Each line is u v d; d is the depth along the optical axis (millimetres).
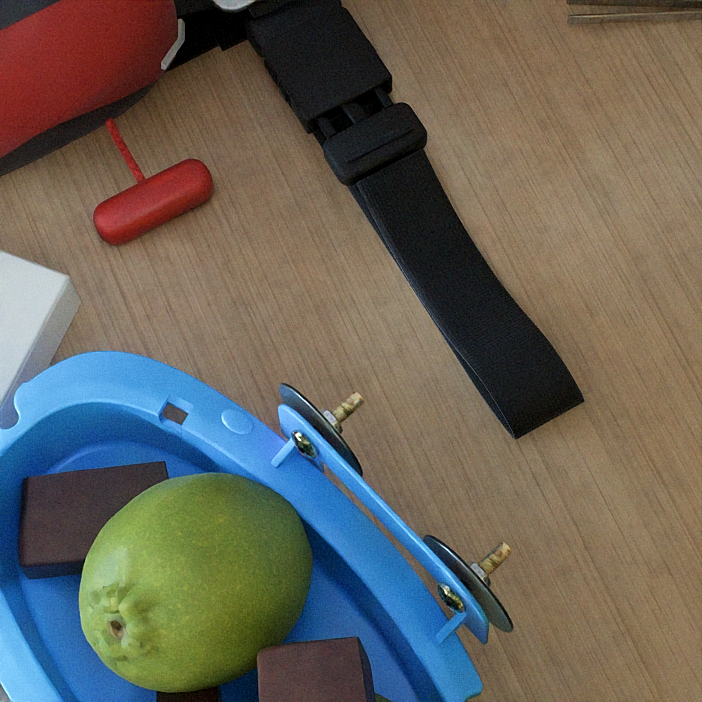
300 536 477
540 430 542
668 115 582
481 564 467
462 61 592
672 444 539
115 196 563
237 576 452
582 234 567
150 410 504
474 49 594
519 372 534
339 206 573
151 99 591
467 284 557
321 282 563
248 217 573
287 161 580
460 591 456
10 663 478
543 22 597
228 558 452
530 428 532
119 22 537
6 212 576
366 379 550
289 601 467
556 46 593
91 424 522
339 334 556
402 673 509
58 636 516
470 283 558
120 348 557
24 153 559
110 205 561
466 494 535
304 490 494
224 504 462
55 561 504
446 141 581
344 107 567
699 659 514
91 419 519
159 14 548
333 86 566
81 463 536
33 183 580
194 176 564
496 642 518
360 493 474
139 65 554
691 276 560
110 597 449
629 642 517
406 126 560
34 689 475
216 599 449
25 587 522
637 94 585
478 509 534
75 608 519
